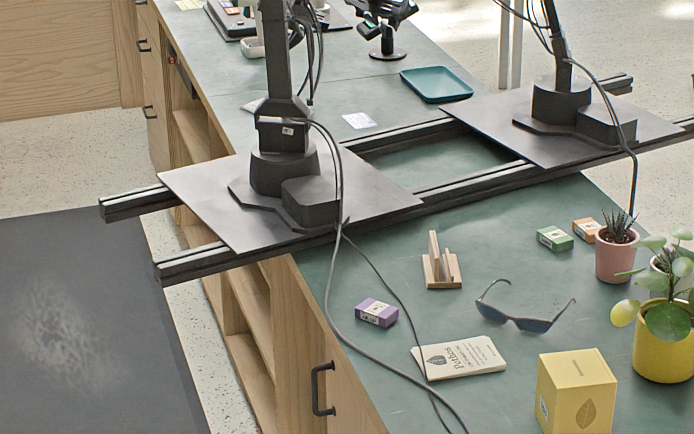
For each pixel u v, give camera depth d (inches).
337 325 76.42
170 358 136.15
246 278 122.79
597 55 224.36
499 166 93.44
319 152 95.79
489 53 225.89
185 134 142.28
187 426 124.76
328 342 80.31
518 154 95.13
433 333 75.37
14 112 200.19
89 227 165.16
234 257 83.00
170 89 147.57
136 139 192.53
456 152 99.79
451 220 88.96
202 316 144.47
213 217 86.06
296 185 85.60
